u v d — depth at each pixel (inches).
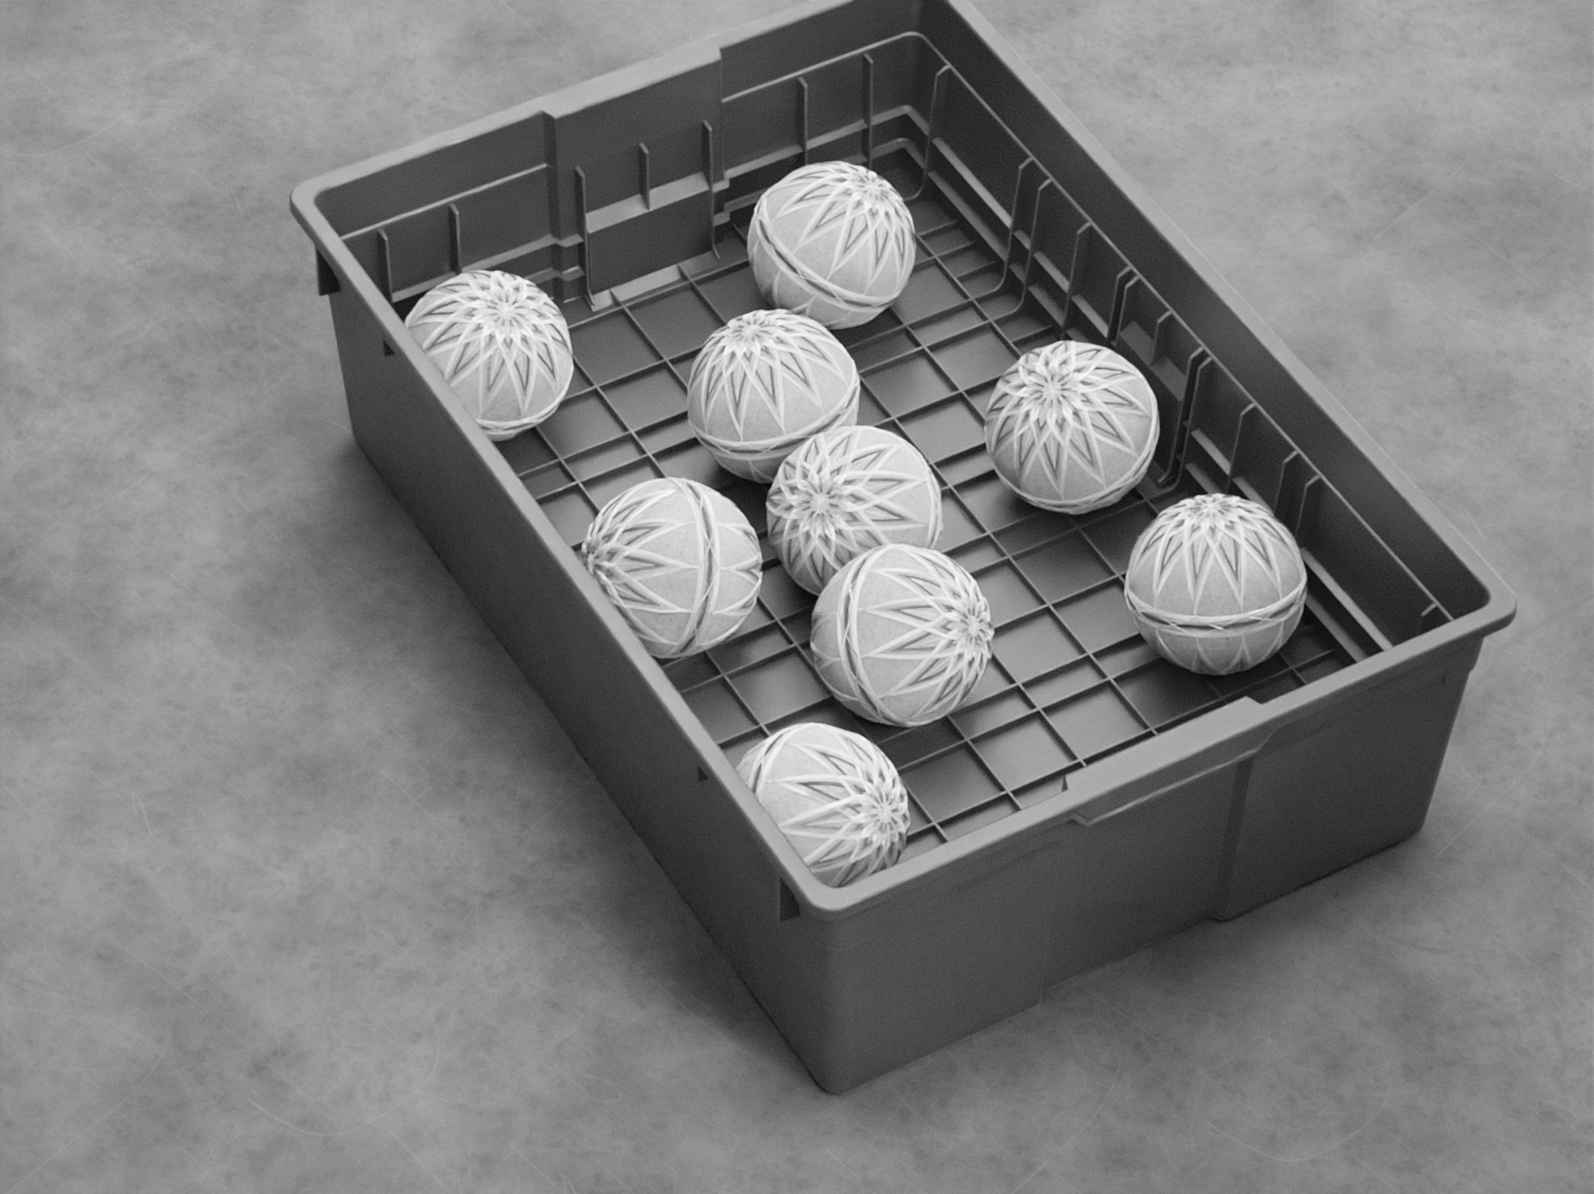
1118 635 94.10
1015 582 95.05
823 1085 87.86
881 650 89.80
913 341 99.81
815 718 92.37
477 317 95.02
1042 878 86.20
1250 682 93.29
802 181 98.29
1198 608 91.02
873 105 102.01
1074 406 93.93
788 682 93.02
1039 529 96.10
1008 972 87.95
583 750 93.36
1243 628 91.12
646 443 97.56
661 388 98.71
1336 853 91.48
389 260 96.92
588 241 99.27
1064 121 97.20
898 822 87.28
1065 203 97.81
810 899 82.63
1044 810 84.18
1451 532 89.22
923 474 92.99
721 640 92.17
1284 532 92.12
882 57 101.22
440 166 96.53
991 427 95.12
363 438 98.97
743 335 94.89
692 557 90.84
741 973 89.67
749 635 93.73
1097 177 96.42
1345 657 93.47
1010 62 98.46
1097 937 89.32
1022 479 94.75
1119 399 94.31
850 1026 86.27
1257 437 93.83
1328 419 91.36
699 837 88.45
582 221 98.89
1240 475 94.80
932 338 99.95
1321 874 91.76
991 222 100.97
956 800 90.98
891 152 103.24
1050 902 86.96
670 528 90.91
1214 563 90.97
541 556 90.32
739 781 84.49
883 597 89.99
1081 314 98.70
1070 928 88.53
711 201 100.44
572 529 95.80
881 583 90.16
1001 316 100.16
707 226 100.84
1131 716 92.59
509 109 97.06
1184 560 91.12
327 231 94.36
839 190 97.90
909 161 103.43
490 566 93.99
